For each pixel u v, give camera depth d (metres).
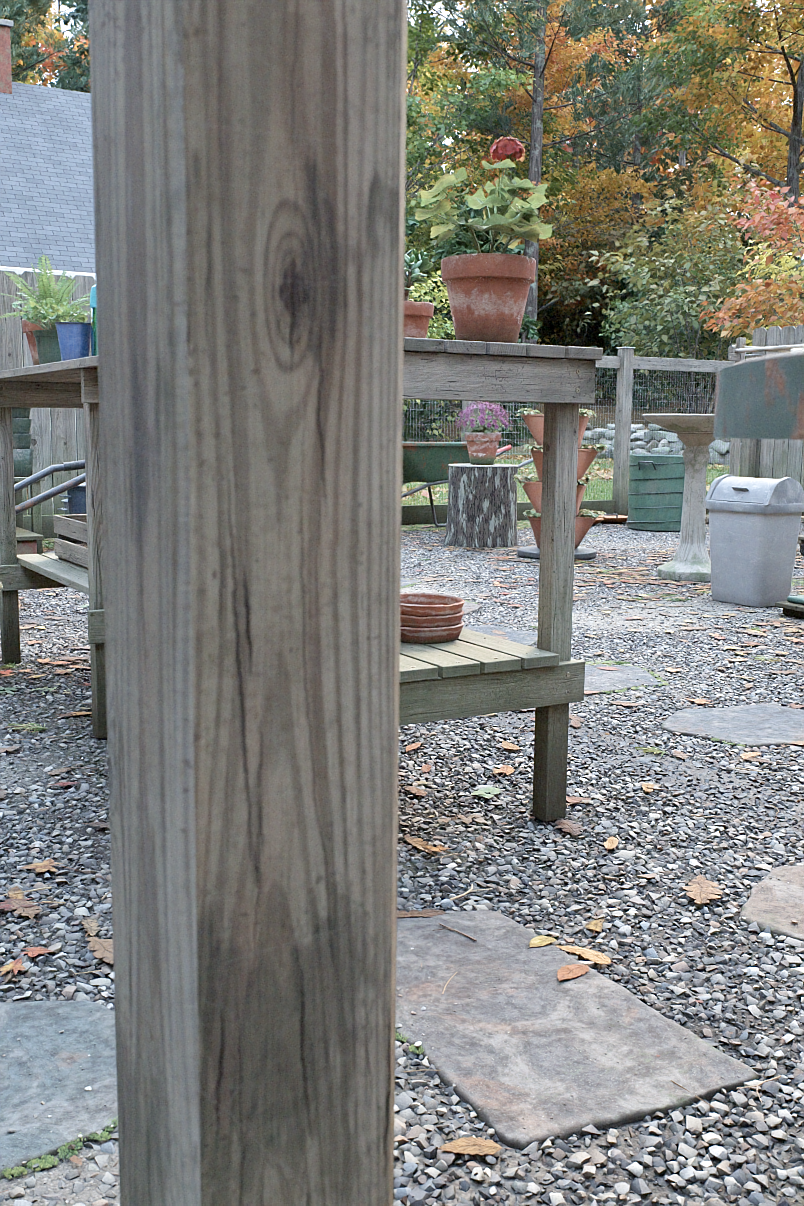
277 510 0.408
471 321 1.912
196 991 0.417
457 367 1.802
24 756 2.419
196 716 0.403
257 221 0.390
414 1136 1.134
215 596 0.401
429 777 2.290
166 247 0.381
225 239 0.386
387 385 0.423
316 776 0.430
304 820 0.430
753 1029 1.356
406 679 1.824
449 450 7.422
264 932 0.428
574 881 1.794
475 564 5.898
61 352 2.697
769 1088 1.223
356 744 0.437
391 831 0.450
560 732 2.027
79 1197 1.043
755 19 36.996
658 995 1.426
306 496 0.413
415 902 1.700
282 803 0.424
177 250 0.380
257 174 0.388
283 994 0.435
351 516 0.423
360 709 0.435
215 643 0.403
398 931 1.584
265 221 0.392
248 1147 0.436
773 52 38.760
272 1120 0.440
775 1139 1.142
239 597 0.405
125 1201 0.498
